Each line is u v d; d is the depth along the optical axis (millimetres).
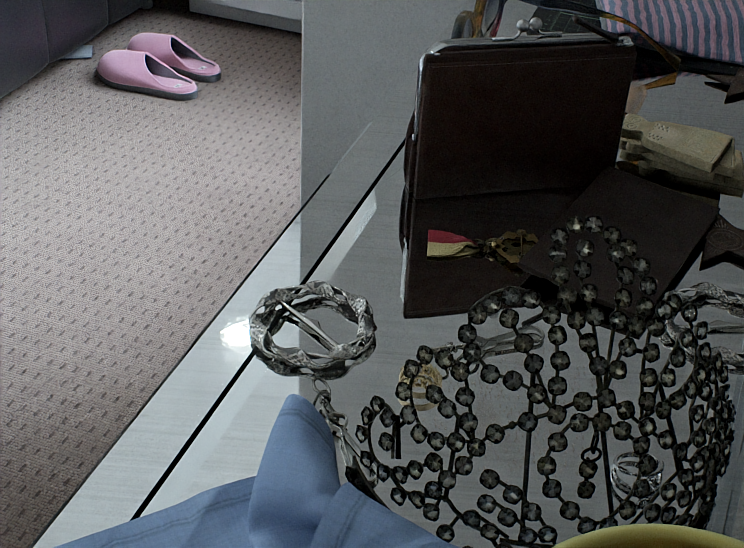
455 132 580
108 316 1784
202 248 1966
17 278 1855
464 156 591
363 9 1063
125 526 389
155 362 1695
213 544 383
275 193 2143
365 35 1078
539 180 614
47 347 1709
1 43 2213
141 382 1654
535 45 569
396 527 369
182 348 1727
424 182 595
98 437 1550
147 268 1904
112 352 1708
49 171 2160
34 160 2192
